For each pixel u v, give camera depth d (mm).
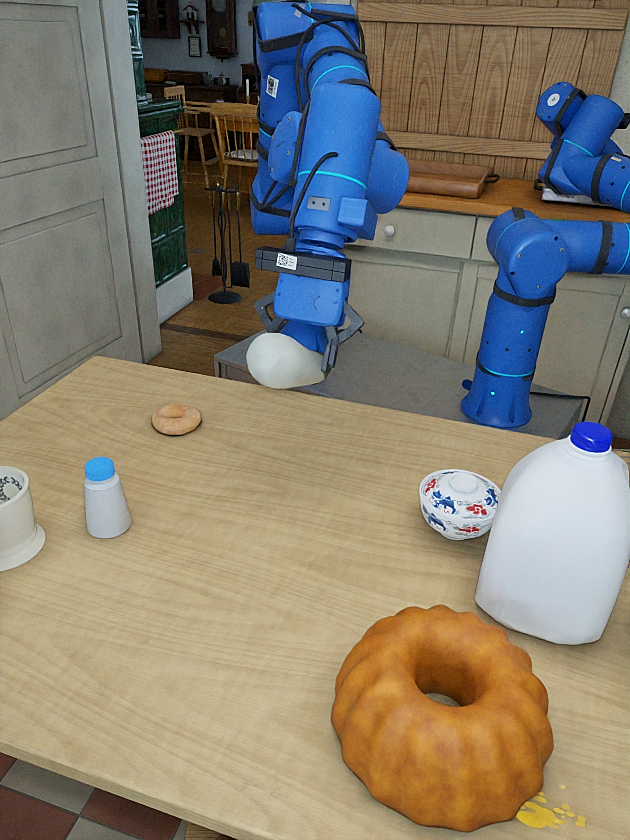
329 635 769
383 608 808
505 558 731
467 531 870
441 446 1131
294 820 588
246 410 1214
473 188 1824
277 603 809
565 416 1453
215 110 4971
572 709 695
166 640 755
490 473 1066
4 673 710
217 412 1204
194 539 905
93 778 623
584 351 1973
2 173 2009
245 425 1168
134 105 2565
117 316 2715
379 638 653
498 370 1355
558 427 1411
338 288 883
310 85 1090
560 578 712
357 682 631
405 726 579
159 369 1346
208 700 690
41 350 2332
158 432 1139
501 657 635
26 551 860
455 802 562
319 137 845
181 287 3582
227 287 3818
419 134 2142
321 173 846
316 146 848
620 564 688
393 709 586
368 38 2055
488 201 1822
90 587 822
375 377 1586
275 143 955
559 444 722
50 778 1363
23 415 1172
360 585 840
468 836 582
